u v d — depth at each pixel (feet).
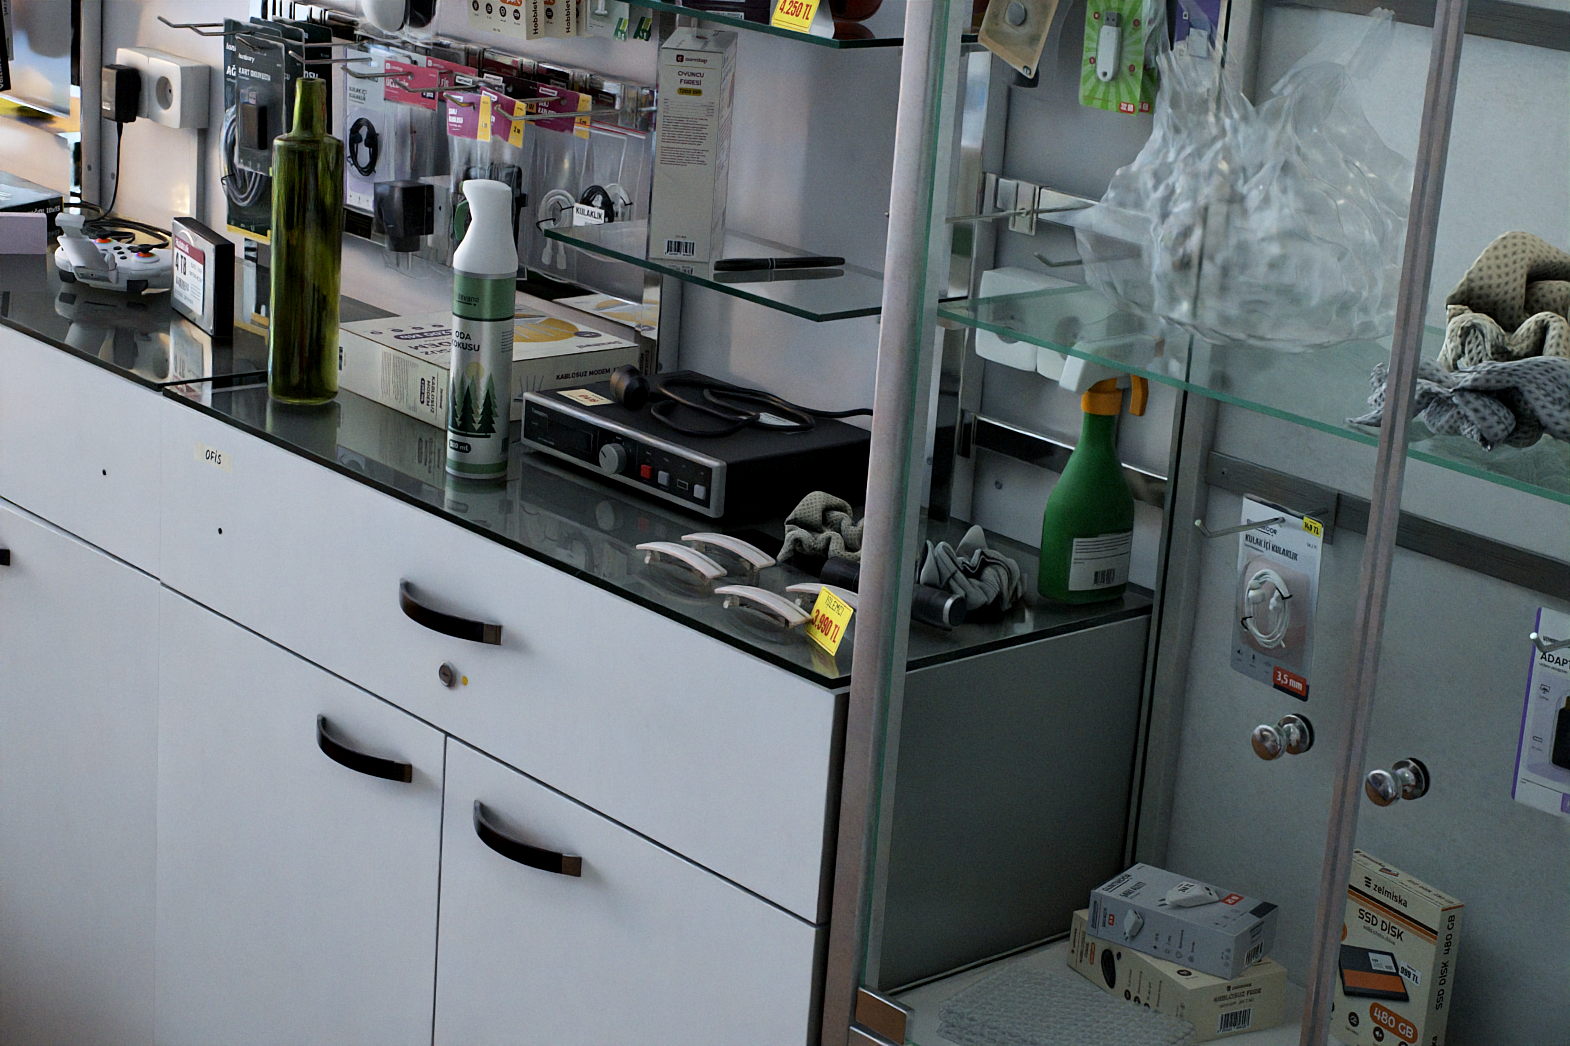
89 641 10.506
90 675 10.536
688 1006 8.259
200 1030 10.318
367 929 9.430
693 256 9.269
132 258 11.114
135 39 12.490
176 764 10.186
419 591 8.953
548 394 9.429
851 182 9.398
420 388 9.690
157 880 10.397
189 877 10.227
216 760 9.982
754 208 9.755
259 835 9.842
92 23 12.641
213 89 12.094
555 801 8.588
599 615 8.312
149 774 10.351
